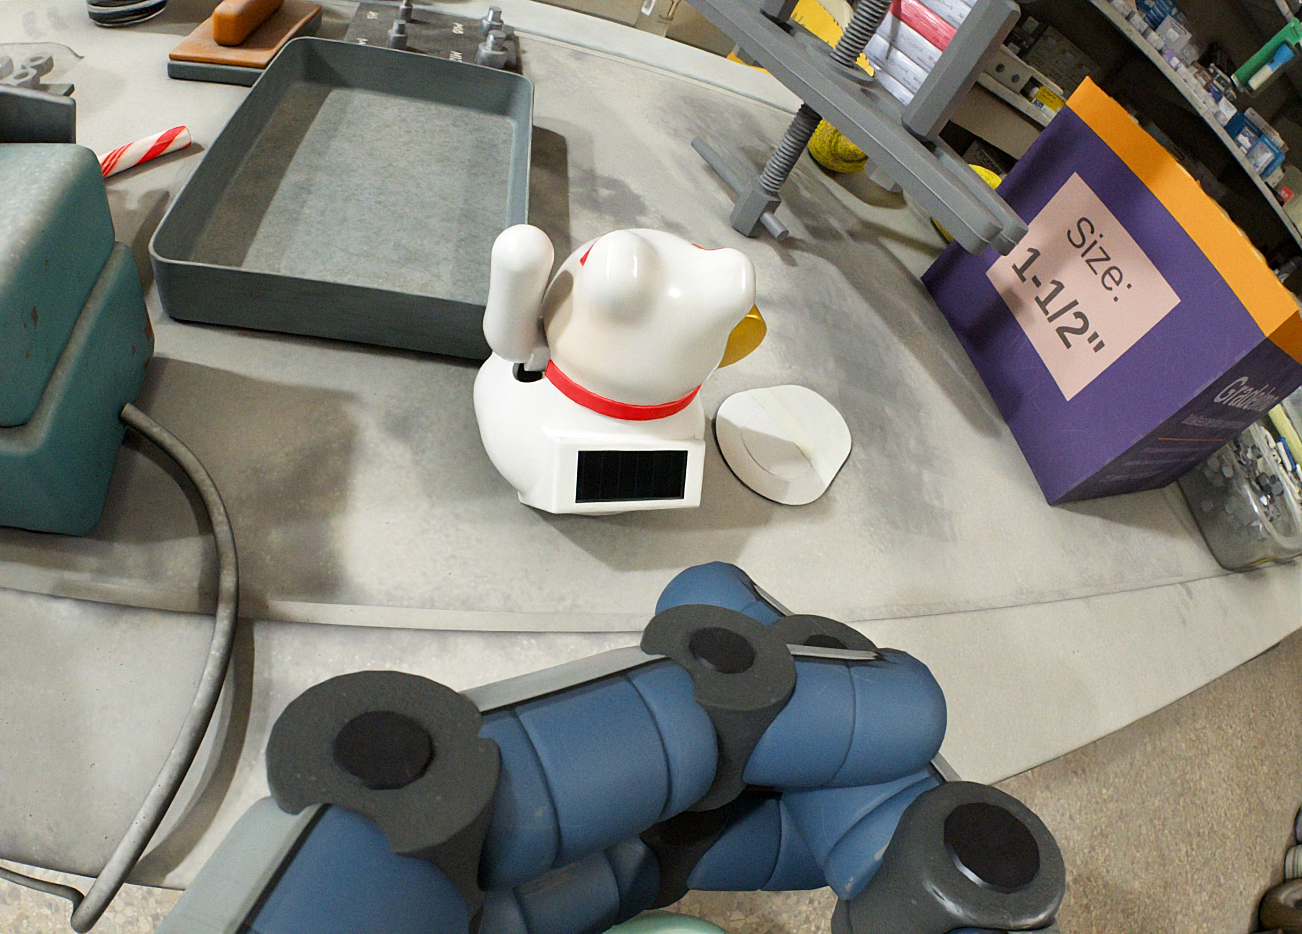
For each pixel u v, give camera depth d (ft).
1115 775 4.224
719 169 1.244
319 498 0.641
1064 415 1.111
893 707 0.200
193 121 0.877
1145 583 1.151
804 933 2.850
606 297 0.525
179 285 0.630
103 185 0.426
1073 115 1.019
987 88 4.153
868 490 0.958
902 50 3.749
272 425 0.663
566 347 0.578
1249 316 0.753
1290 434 1.913
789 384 1.024
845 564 0.859
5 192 0.333
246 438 0.642
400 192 0.939
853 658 0.217
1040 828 0.181
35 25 0.876
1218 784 4.668
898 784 0.203
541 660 0.619
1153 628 1.050
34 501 0.418
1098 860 3.689
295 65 0.979
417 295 0.707
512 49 1.322
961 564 0.949
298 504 0.628
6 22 0.850
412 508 0.677
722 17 1.022
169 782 0.392
